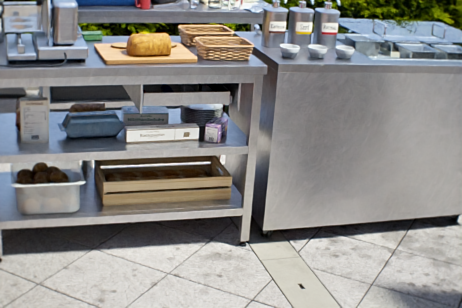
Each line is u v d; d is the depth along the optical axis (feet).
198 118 11.745
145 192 11.385
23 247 11.176
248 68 10.756
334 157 11.697
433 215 12.707
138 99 10.721
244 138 11.552
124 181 11.213
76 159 10.487
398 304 10.468
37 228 11.817
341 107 11.430
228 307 10.113
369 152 11.862
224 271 11.036
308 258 11.614
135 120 11.641
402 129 11.904
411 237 12.545
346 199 12.037
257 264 11.312
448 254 12.027
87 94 16.110
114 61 10.279
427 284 11.055
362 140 11.746
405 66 11.523
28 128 10.583
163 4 16.018
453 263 11.746
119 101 16.245
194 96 11.030
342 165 11.792
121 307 9.886
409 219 13.227
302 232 12.448
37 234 11.616
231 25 21.287
